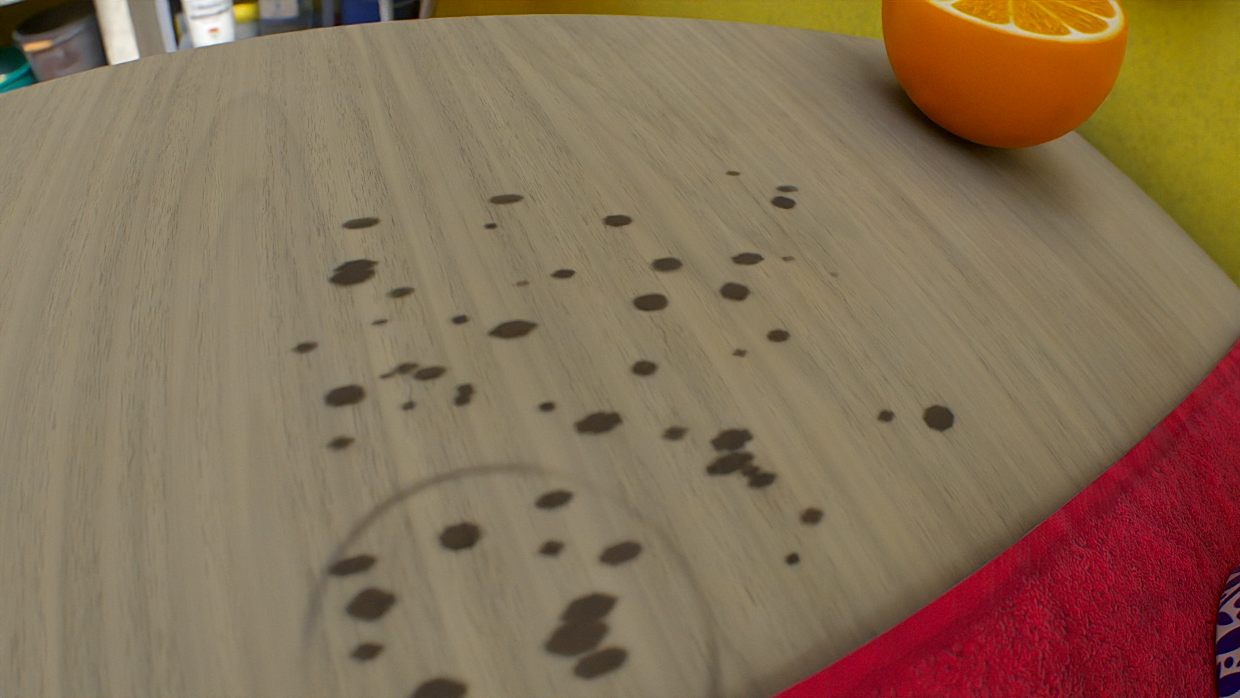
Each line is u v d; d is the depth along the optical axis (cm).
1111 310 17.1
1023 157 23.7
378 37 19.1
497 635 8.1
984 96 18.3
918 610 9.1
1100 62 15.9
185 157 13.5
